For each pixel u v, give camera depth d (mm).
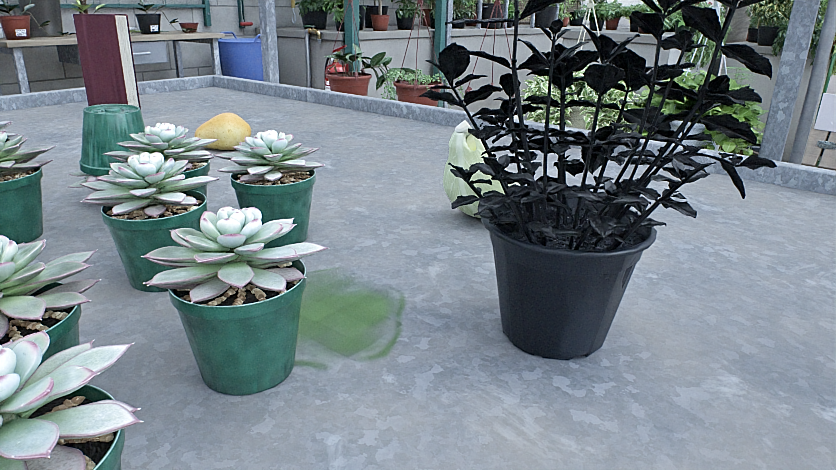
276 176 566
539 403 378
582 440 346
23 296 311
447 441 343
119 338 436
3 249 325
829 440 347
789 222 726
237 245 348
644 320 484
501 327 468
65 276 322
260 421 354
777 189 867
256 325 351
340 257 589
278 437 342
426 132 1185
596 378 405
